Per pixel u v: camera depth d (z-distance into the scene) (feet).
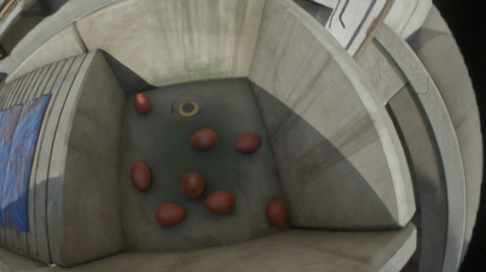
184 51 1.417
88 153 0.986
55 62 0.937
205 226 1.357
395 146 0.374
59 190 0.654
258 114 1.736
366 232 0.499
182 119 1.692
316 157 0.890
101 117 1.199
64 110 0.822
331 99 0.671
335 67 0.575
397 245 0.265
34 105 0.741
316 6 0.926
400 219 0.312
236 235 1.335
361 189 0.545
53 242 0.543
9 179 0.513
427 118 0.669
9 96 0.653
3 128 0.569
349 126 0.588
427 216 0.656
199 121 1.687
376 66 1.273
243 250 0.965
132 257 1.014
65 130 0.768
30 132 0.678
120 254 1.100
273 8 0.874
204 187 1.338
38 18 0.472
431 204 0.622
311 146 0.928
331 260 0.422
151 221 1.354
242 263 0.703
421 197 0.814
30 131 0.680
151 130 1.648
